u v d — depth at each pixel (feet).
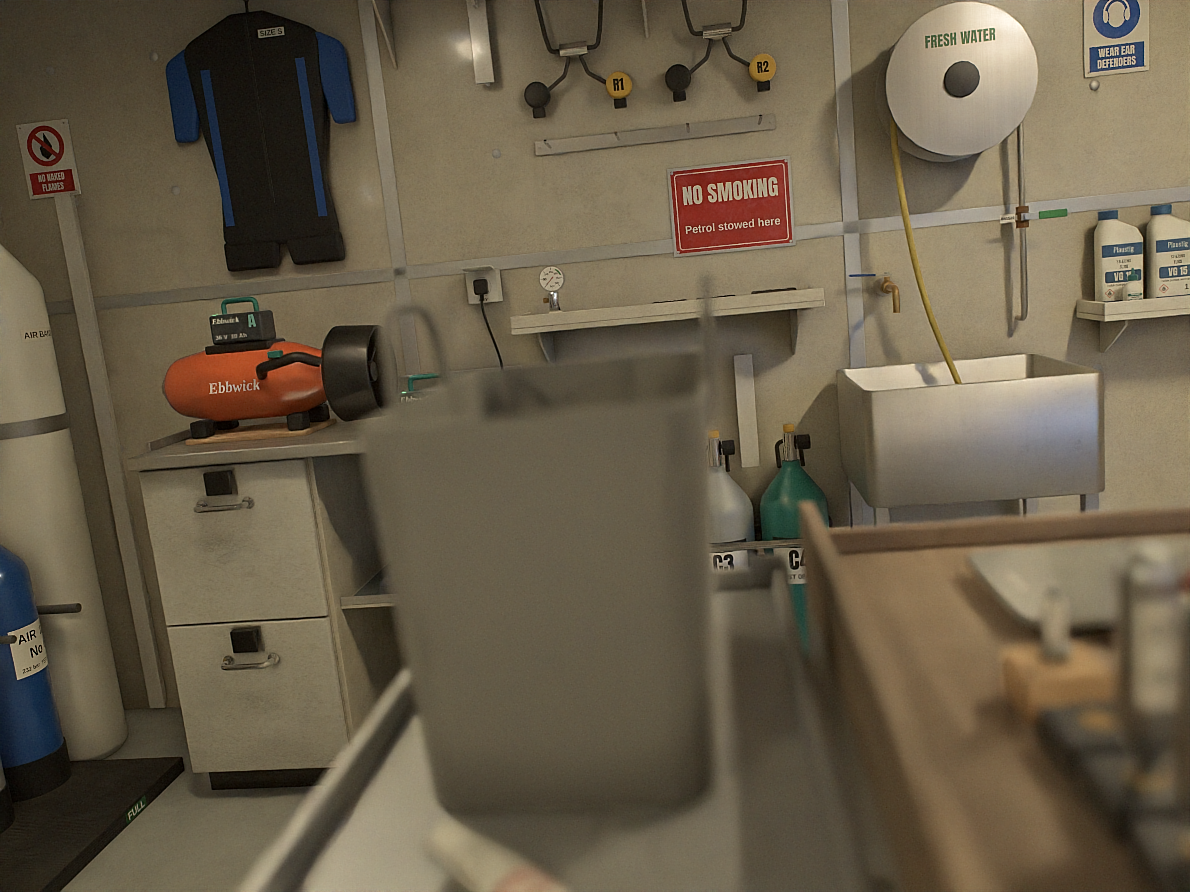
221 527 7.246
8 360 7.958
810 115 8.091
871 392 6.844
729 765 2.004
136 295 8.959
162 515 7.278
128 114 8.675
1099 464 6.766
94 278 8.981
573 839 1.795
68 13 8.569
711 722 1.859
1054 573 2.484
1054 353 8.231
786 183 8.193
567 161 8.358
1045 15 7.775
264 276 8.813
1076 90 7.850
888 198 8.145
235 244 8.628
